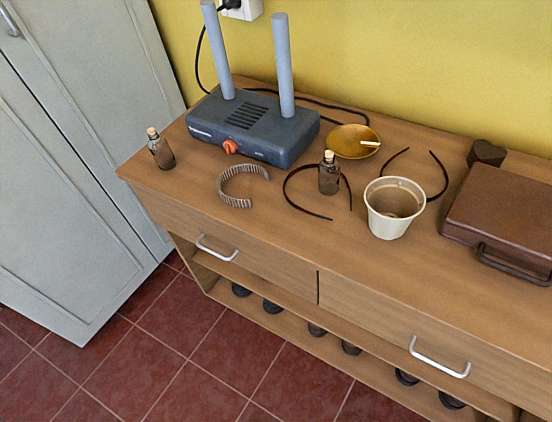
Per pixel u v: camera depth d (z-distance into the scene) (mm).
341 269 614
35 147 860
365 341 967
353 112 857
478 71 684
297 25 808
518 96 680
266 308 1267
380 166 750
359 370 1151
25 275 968
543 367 499
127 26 935
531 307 550
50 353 1340
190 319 1377
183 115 907
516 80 662
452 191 696
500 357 547
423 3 647
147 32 991
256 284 1093
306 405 1170
